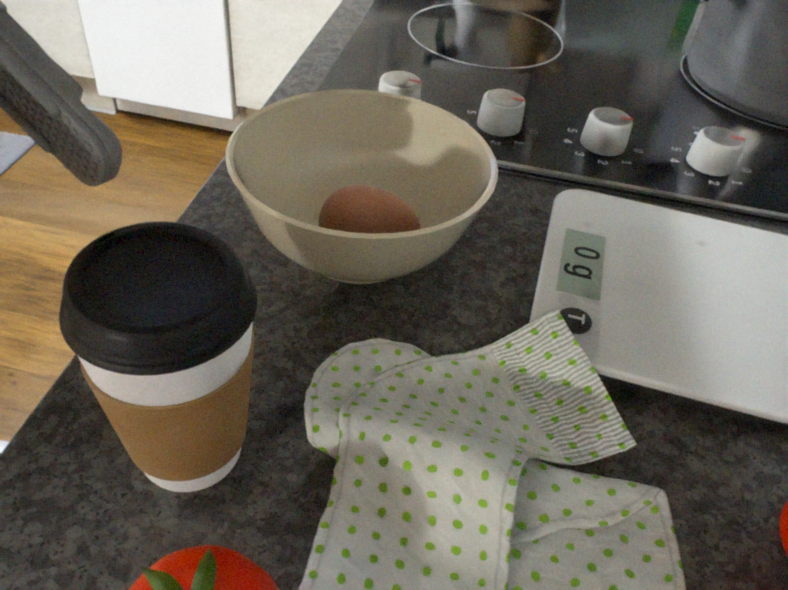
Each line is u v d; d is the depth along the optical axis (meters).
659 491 0.295
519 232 0.441
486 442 0.287
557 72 0.606
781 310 0.378
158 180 1.979
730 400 0.328
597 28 0.688
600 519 0.286
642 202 0.478
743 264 0.406
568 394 0.337
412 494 0.283
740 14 0.548
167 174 2.005
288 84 0.562
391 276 0.359
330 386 0.333
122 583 0.260
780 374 0.343
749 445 0.332
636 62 0.635
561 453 0.315
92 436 0.306
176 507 0.285
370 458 0.290
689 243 0.417
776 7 0.522
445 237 0.342
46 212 1.833
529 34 0.663
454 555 0.275
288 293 0.383
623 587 0.272
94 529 0.275
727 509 0.305
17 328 1.530
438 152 0.418
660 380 0.333
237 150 0.371
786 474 0.321
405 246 0.330
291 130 0.414
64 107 0.260
